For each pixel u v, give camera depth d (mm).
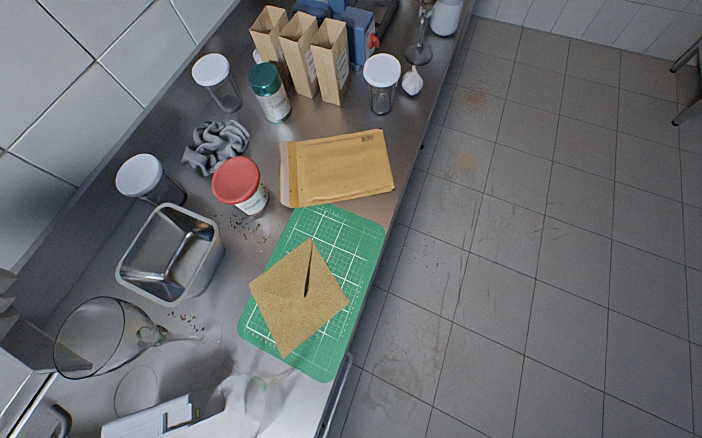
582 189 1465
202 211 620
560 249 1351
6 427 284
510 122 1651
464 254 1364
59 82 470
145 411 391
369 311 1285
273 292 529
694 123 1586
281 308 526
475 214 1441
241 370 495
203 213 618
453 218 1439
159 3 577
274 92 628
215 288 553
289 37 639
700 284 1260
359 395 1161
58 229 516
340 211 599
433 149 1605
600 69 1773
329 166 636
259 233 593
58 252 527
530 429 1089
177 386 490
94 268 581
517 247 1365
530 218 1418
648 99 1666
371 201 609
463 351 1204
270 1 845
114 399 487
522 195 1468
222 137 673
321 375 483
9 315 294
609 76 1748
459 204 1467
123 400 486
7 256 475
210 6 687
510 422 1101
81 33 478
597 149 1553
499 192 1482
